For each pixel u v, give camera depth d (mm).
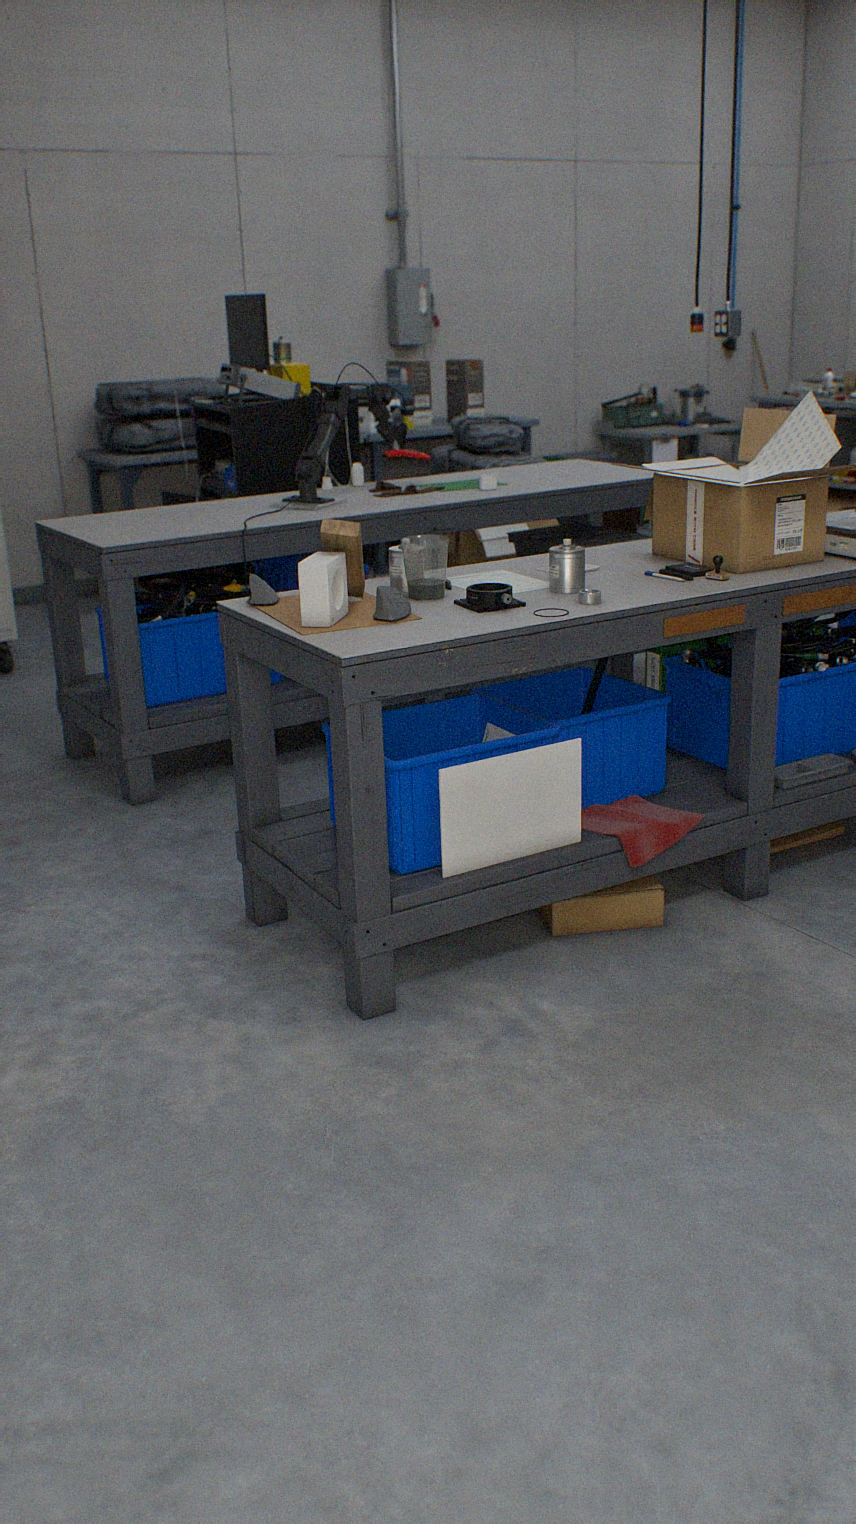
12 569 7751
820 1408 2064
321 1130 2801
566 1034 3127
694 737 4003
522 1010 3238
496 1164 2671
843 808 3859
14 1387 2160
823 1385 2107
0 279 7319
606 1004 3252
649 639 3342
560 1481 1954
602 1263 2390
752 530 3586
